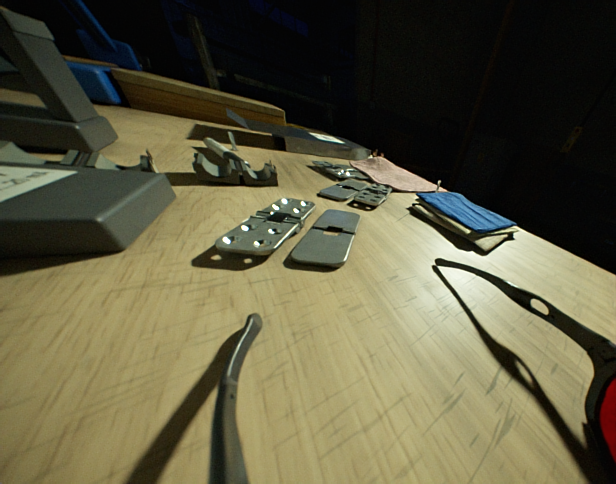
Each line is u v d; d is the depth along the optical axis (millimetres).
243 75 885
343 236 163
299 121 1149
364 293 121
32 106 188
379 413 72
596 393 87
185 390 65
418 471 62
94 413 57
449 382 88
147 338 75
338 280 125
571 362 114
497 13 2816
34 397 57
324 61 9864
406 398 78
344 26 8248
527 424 81
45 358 64
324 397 73
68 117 175
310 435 63
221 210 161
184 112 441
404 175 461
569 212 3713
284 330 90
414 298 128
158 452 54
